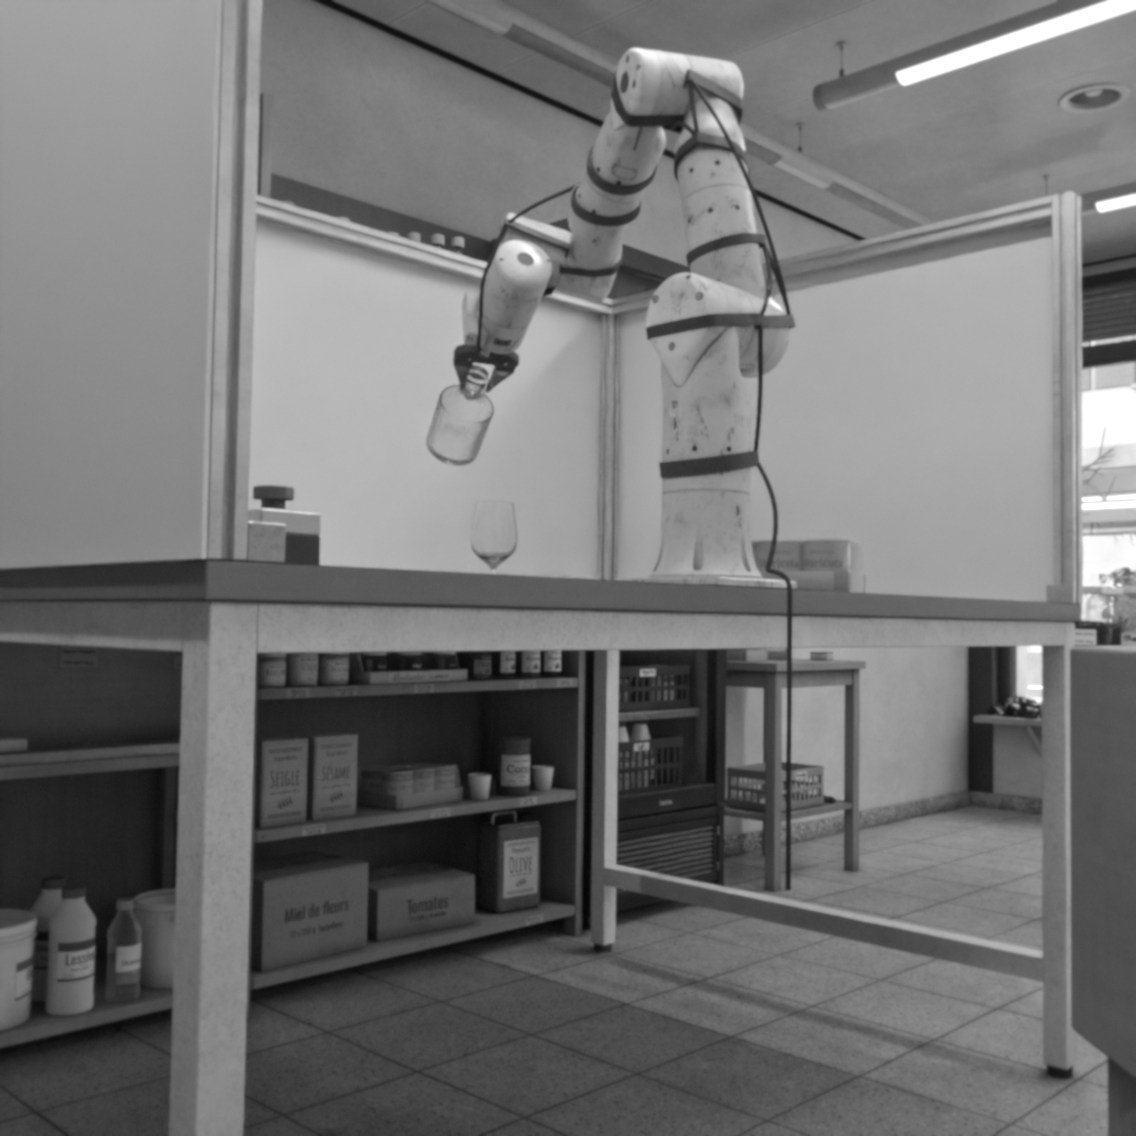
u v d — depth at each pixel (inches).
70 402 48.86
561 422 125.42
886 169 176.32
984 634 83.42
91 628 48.07
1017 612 86.32
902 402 106.19
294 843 124.39
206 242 41.66
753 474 117.03
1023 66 143.34
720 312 64.99
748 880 161.46
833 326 111.45
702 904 116.30
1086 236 205.13
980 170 176.18
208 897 41.40
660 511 125.03
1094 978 17.89
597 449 129.25
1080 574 94.52
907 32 135.53
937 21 132.97
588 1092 88.00
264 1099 85.86
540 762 136.55
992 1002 110.49
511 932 132.78
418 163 139.81
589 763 133.32
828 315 111.87
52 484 49.75
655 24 134.55
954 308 103.14
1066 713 93.01
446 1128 81.42
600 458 129.13
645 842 138.28
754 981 115.90
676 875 142.12
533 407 122.58
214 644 41.77
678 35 136.99
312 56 129.78
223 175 41.96
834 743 199.62
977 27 134.17
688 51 140.80
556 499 124.66
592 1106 85.47
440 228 140.00
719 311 64.93
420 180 139.96
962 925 138.81
